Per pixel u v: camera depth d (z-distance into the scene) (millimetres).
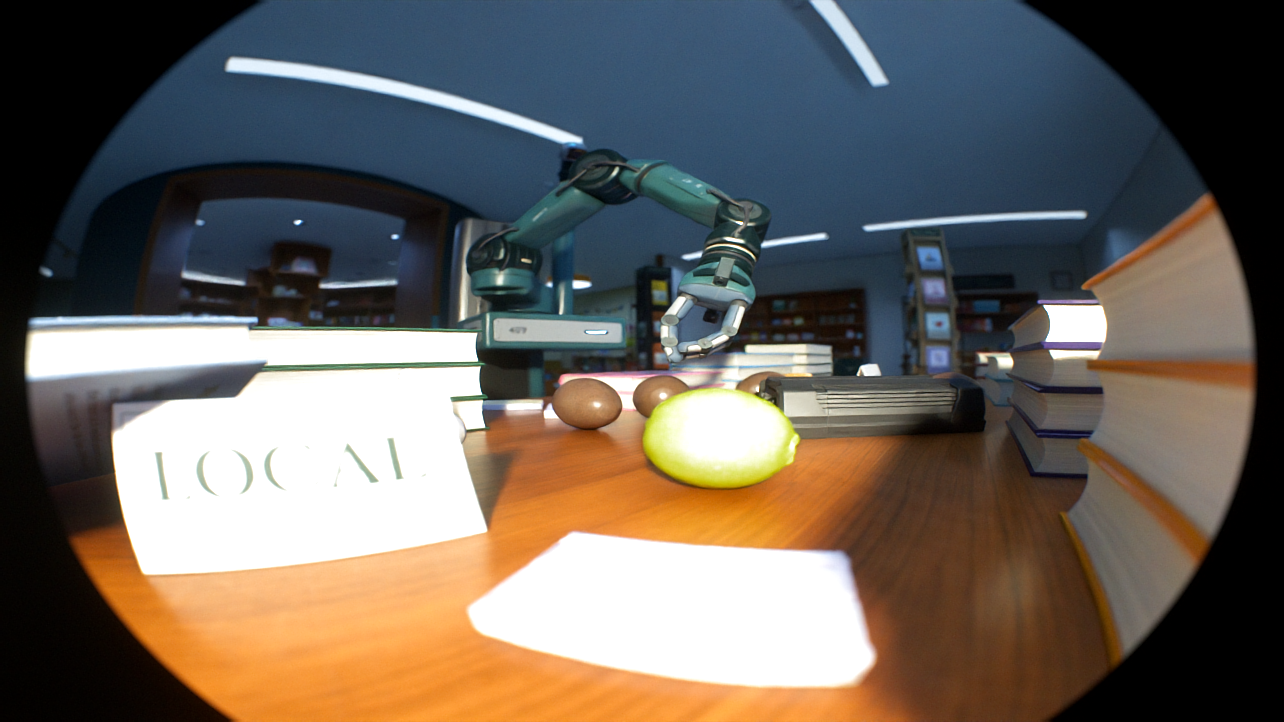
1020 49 755
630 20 1164
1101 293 87
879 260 5459
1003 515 117
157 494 64
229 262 4106
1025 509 117
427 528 123
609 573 96
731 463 167
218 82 822
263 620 54
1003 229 3536
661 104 2007
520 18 1085
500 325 665
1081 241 3224
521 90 1765
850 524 136
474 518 136
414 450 133
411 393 140
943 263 1816
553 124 2225
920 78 1342
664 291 2993
